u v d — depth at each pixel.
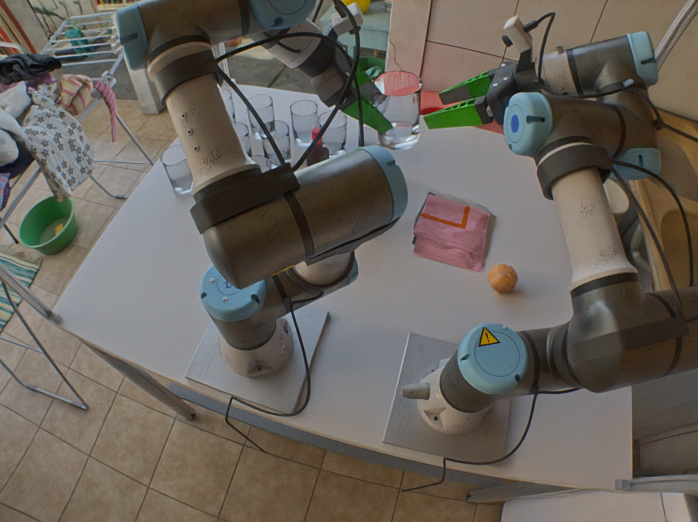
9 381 1.411
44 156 0.959
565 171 0.308
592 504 0.709
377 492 1.281
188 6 0.288
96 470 1.245
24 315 1.611
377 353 0.683
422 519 1.219
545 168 0.328
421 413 0.607
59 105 1.054
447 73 1.565
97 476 1.232
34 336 1.060
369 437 0.597
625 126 0.328
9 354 1.486
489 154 1.002
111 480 1.231
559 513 0.826
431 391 0.577
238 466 1.317
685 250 1.057
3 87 1.075
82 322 0.689
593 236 0.288
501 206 0.894
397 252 0.809
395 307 0.736
